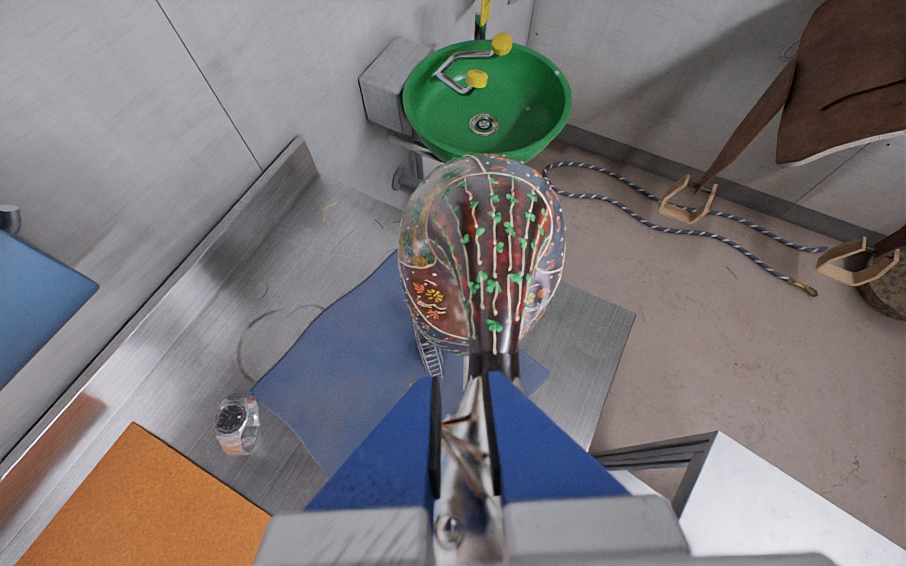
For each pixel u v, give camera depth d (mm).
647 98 1585
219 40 487
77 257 447
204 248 574
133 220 486
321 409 553
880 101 779
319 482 516
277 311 617
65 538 490
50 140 381
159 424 549
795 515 628
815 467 1323
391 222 683
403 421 106
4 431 455
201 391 567
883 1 919
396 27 796
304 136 692
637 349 1502
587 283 1620
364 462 95
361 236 672
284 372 575
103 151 425
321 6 605
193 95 487
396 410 110
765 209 1729
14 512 481
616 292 1601
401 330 600
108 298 499
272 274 645
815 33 1052
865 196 1495
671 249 1680
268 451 532
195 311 604
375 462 95
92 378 498
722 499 639
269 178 627
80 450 526
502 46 676
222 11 475
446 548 112
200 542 486
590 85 1653
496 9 1206
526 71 798
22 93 350
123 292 514
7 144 355
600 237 1711
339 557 74
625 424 1390
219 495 507
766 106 1070
